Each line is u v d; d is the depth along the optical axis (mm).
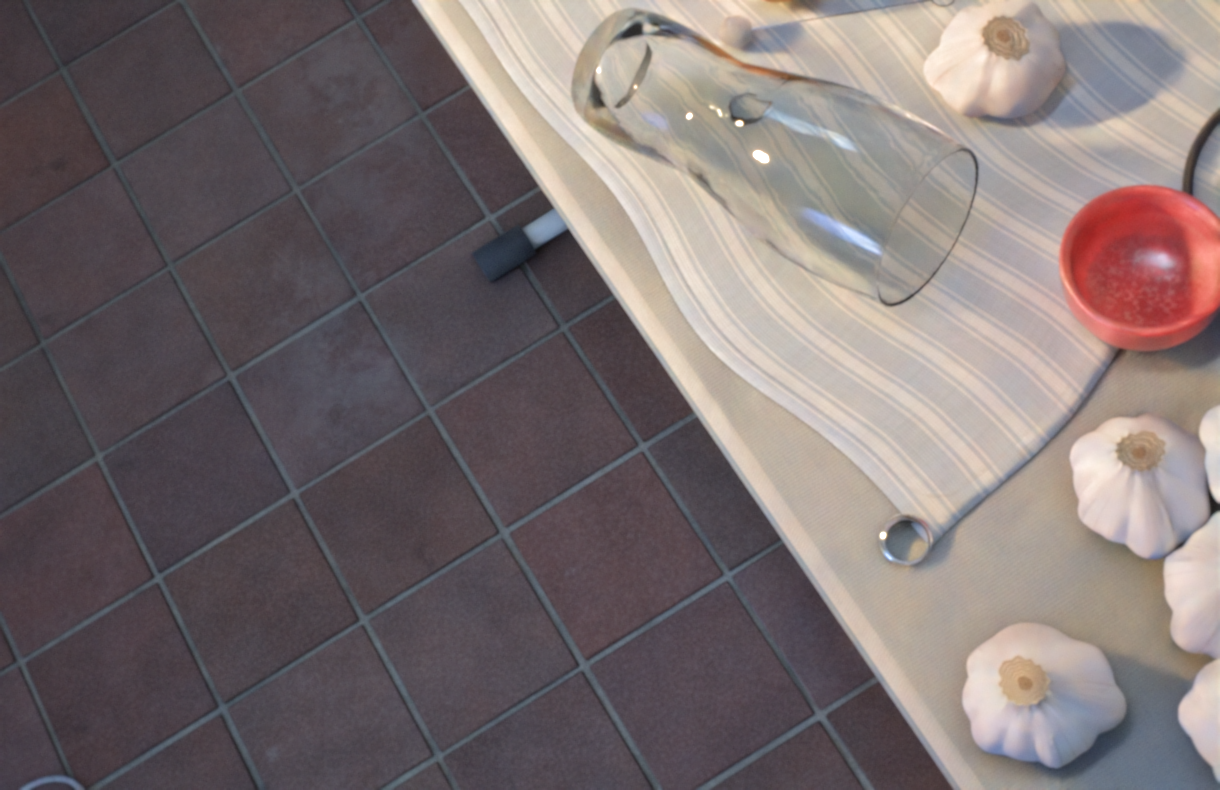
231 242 1974
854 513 786
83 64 2110
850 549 780
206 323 1939
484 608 1752
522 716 1702
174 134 2046
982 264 821
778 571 1711
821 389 811
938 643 757
